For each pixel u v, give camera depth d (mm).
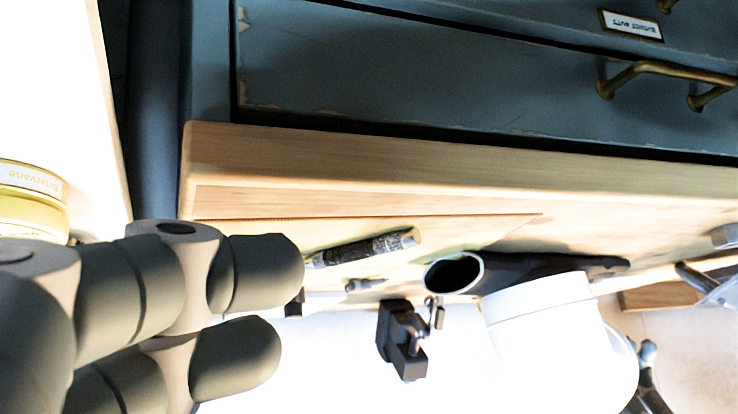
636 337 936
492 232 373
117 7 696
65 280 92
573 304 424
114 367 127
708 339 1002
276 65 287
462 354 793
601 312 924
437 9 358
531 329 424
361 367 728
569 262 470
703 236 476
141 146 711
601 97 384
